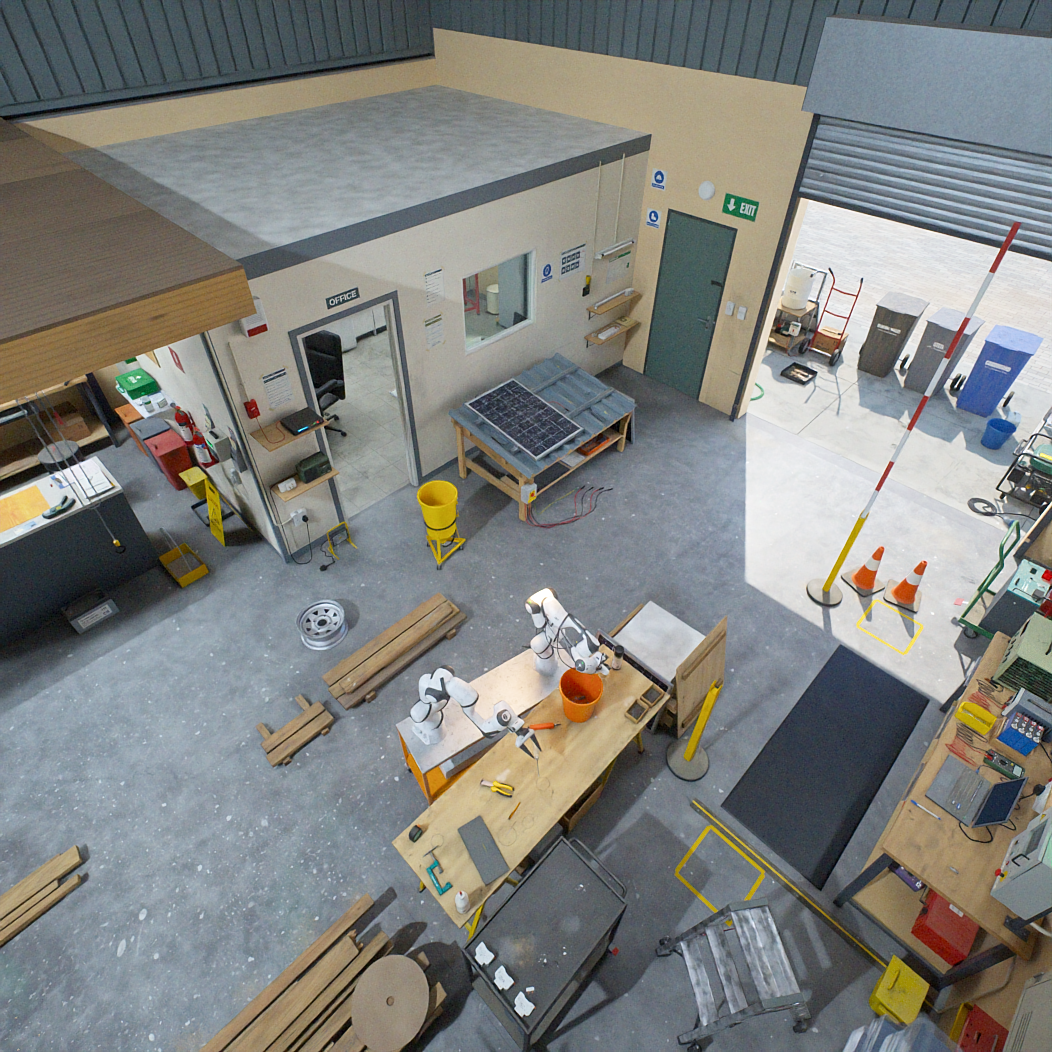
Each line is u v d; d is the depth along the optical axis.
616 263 7.259
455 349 6.078
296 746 4.495
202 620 5.392
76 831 4.159
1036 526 5.698
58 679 4.975
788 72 5.453
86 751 4.553
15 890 3.841
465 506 6.431
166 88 6.364
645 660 4.750
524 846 3.399
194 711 4.782
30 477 6.729
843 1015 3.483
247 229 4.604
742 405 7.448
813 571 5.818
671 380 7.987
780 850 4.090
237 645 5.211
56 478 5.292
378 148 6.162
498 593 5.617
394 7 7.530
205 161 5.825
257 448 5.031
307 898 3.884
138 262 3.214
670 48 6.079
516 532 6.166
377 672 4.902
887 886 3.785
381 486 6.646
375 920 3.801
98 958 3.658
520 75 7.397
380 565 5.850
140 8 5.907
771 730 4.690
